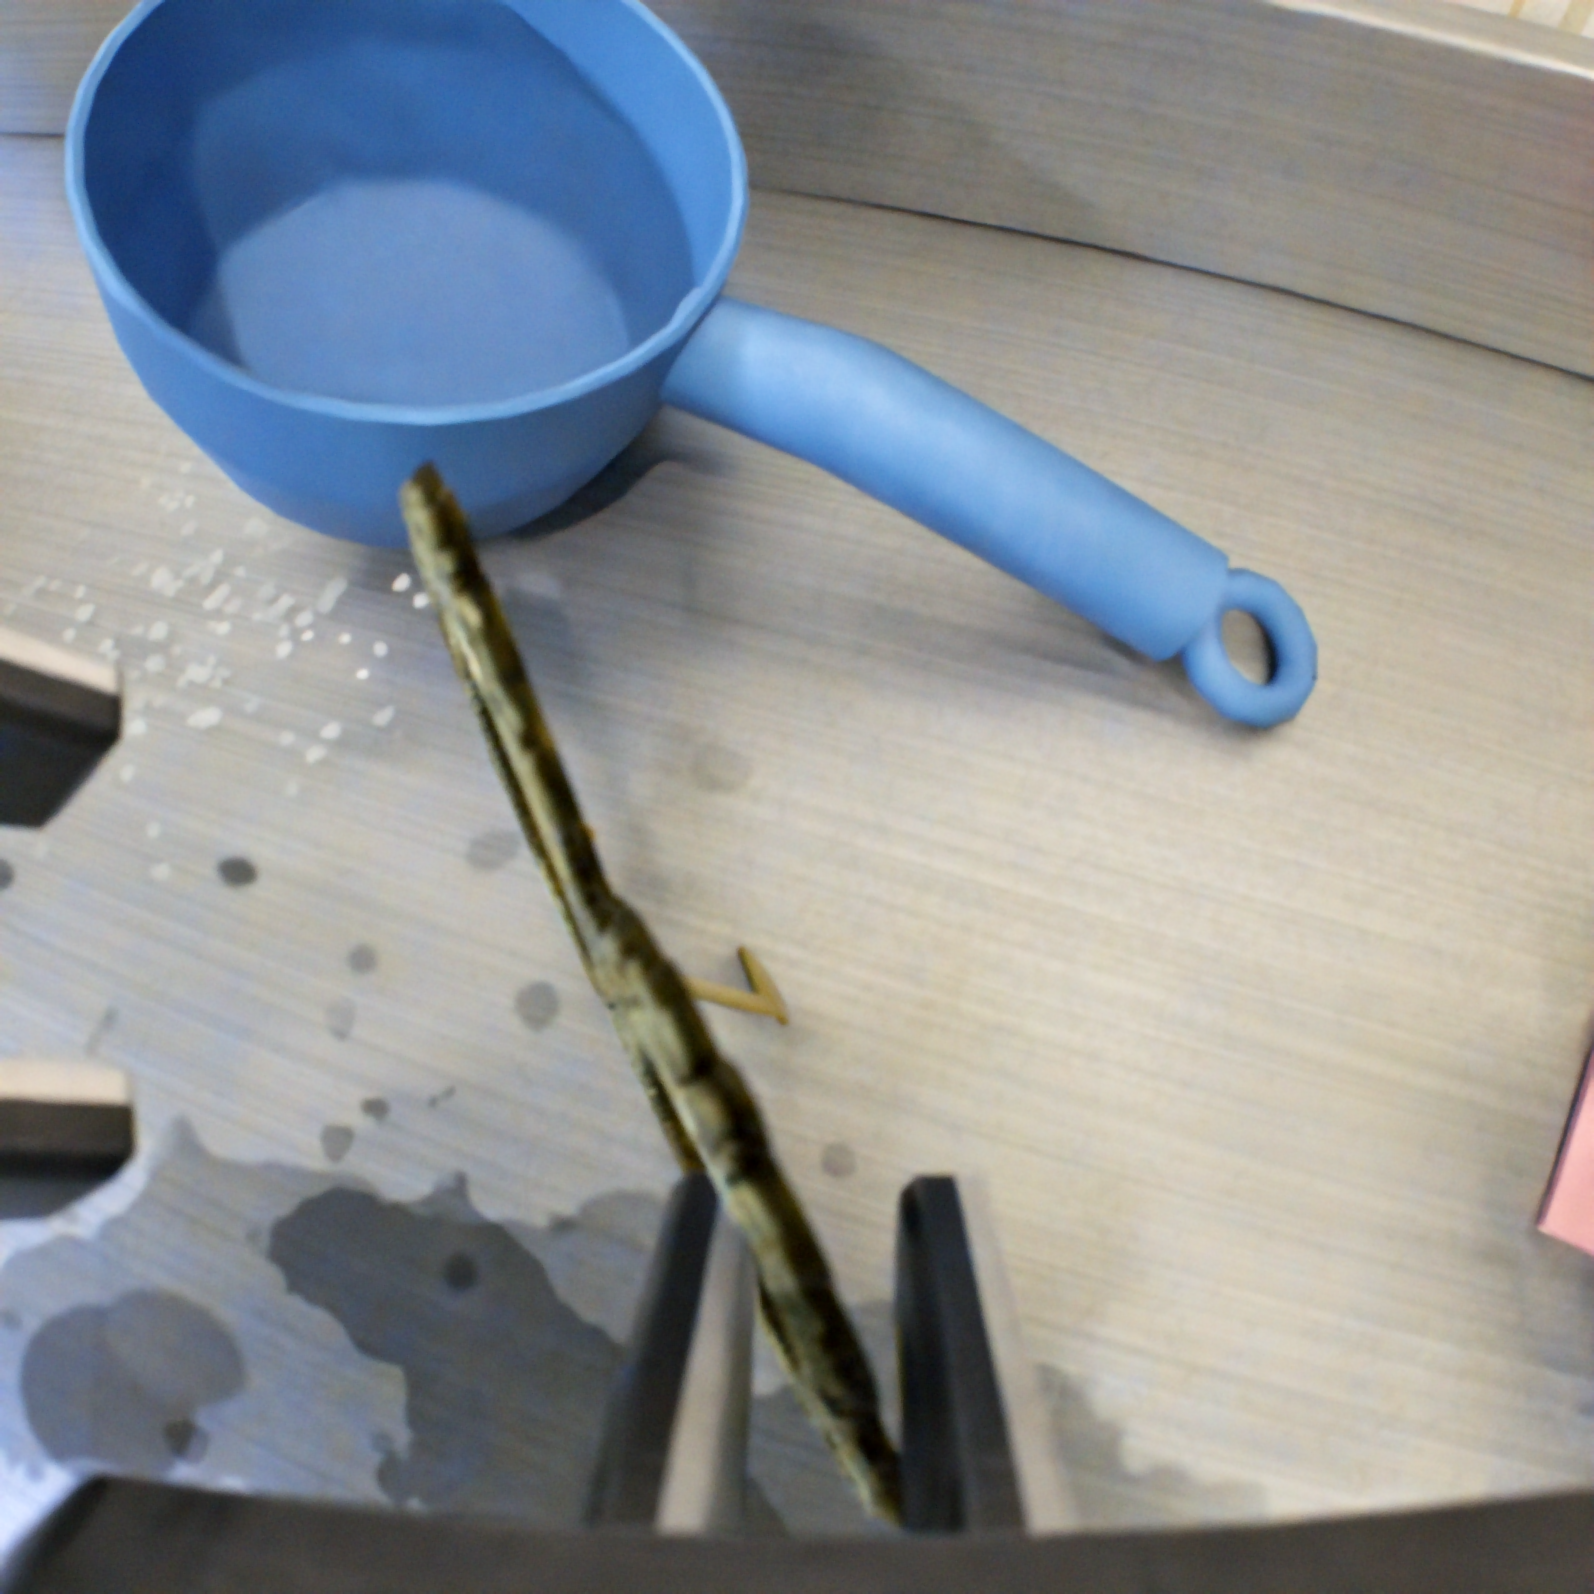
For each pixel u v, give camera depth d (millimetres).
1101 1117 196
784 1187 84
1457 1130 189
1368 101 213
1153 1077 198
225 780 236
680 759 230
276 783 235
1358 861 211
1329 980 202
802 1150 198
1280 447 250
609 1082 205
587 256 263
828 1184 195
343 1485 180
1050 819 219
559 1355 187
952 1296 95
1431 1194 186
